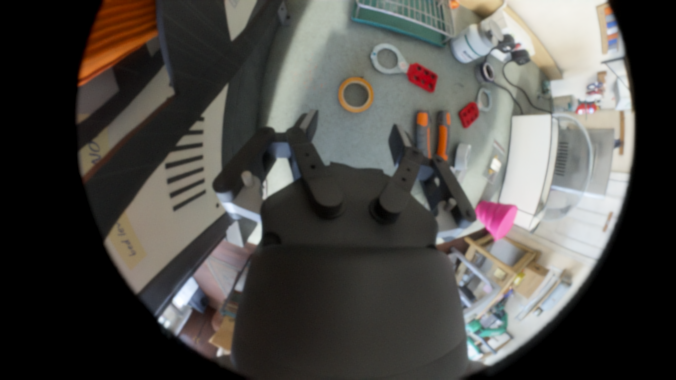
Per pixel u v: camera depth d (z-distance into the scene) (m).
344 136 0.239
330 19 0.240
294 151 0.078
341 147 0.238
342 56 0.241
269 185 0.220
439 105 0.265
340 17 0.242
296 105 0.230
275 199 0.057
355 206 0.064
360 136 0.243
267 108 0.223
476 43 0.207
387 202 0.059
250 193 0.062
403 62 0.248
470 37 0.211
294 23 0.231
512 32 0.185
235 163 0.065
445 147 0.241
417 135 0.242
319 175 0.068
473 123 0.278
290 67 0.229
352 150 0.241
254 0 0.127
